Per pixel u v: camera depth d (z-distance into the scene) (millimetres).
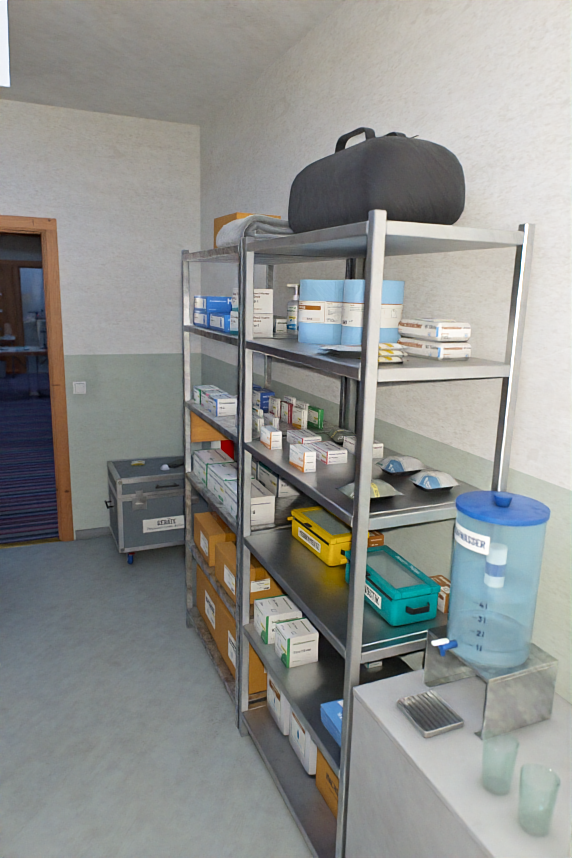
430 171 1500
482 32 1640
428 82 1862
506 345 1557
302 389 2847
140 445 4378
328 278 2539
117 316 4128
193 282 4281
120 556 4087
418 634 1646
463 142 1736
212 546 2815
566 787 1221
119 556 4087
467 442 1803
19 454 6471
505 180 1599
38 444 6897
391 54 2028
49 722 2518
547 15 1443
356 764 1530
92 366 4132
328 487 1701
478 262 1712
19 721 2519
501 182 1612
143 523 3867
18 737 2430
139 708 2616
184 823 2060
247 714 2419
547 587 1556
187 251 2824
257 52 2794
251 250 2002
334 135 2415
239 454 2252
